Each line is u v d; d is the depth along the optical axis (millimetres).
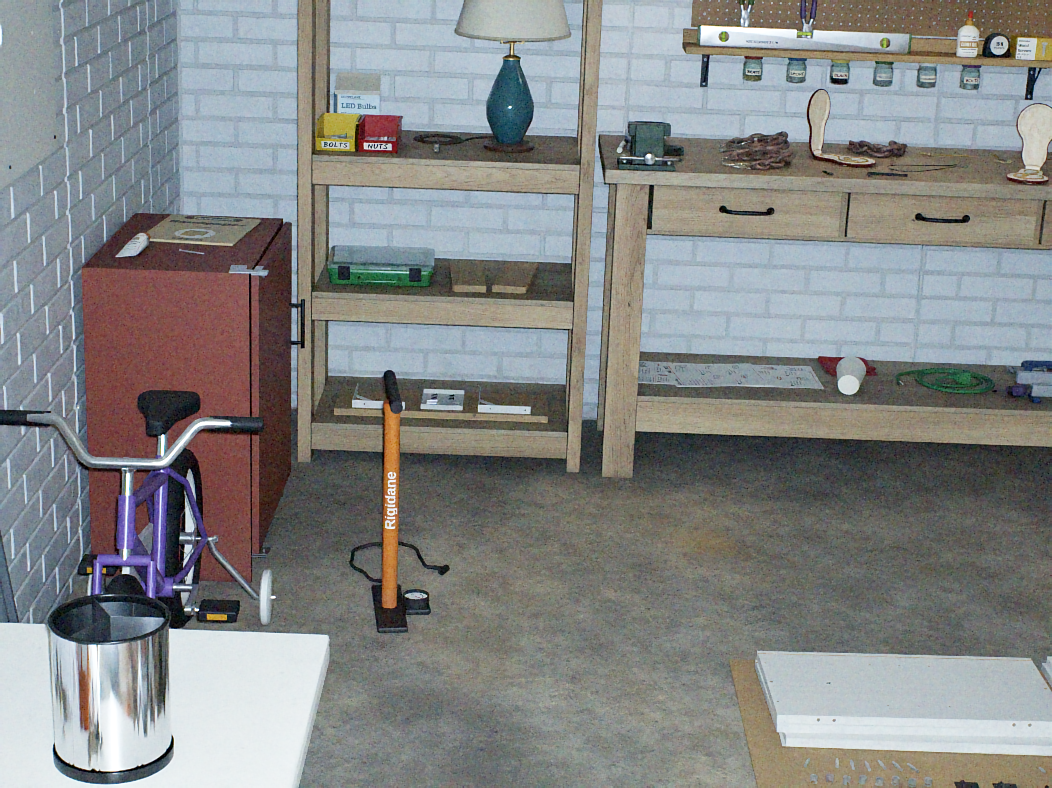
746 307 5616
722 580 4566
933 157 5274
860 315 5622
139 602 2128
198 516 4066
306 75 4935
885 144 5470
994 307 5617
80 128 4240
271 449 4567
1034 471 5428
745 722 3841
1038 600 4521
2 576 3110
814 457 5473
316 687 2313
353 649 4115
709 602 4435
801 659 4007
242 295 4229
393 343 5656
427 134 5347
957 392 5303
